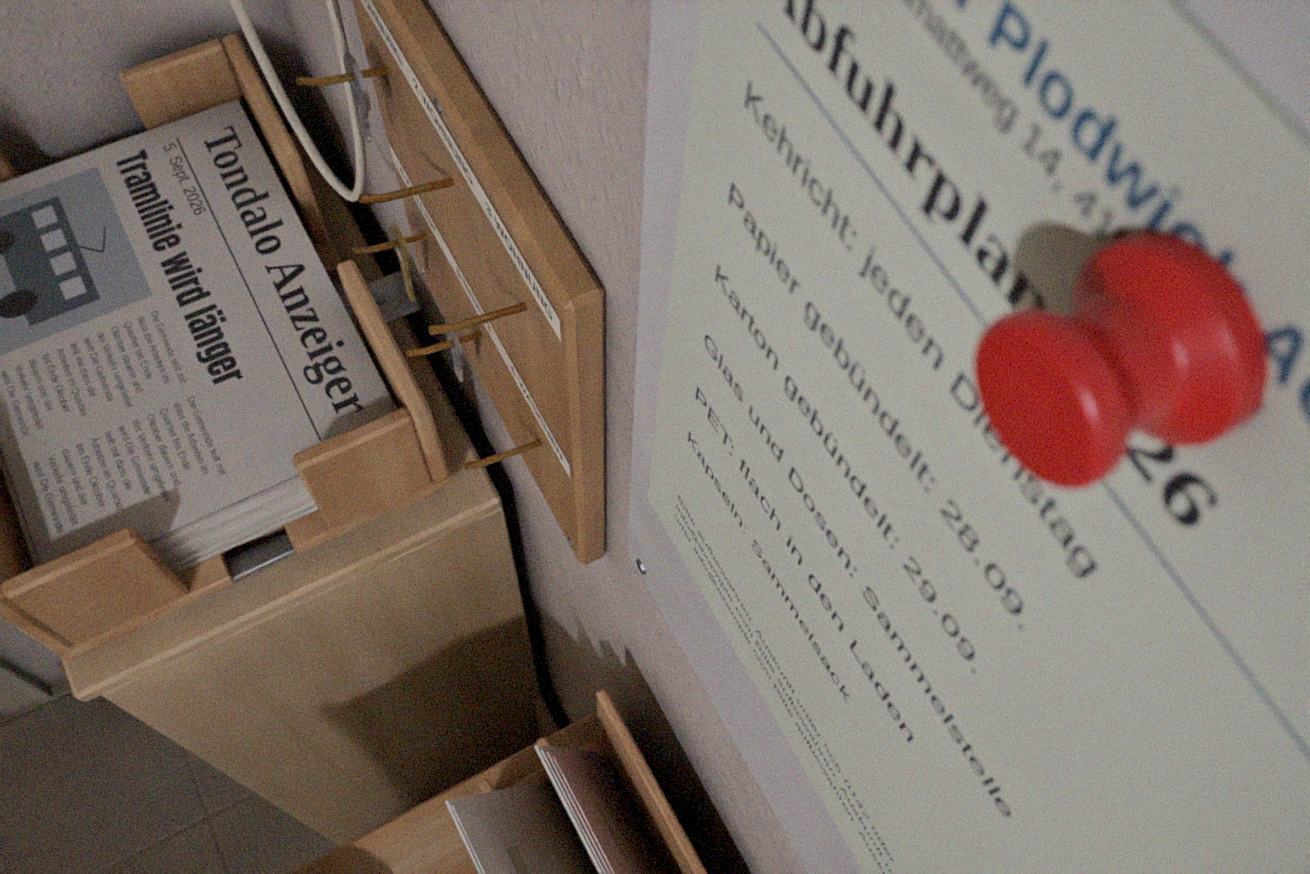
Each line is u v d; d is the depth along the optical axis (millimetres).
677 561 412
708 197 238
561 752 667
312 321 786
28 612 680
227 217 822
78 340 772
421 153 508
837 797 347
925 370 186
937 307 174
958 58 144
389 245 590
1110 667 173
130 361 767
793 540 282
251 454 740
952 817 264
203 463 736
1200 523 140
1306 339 114
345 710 1035
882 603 246
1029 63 133
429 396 861
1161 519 147
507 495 918
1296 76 103
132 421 747
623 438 461
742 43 195
